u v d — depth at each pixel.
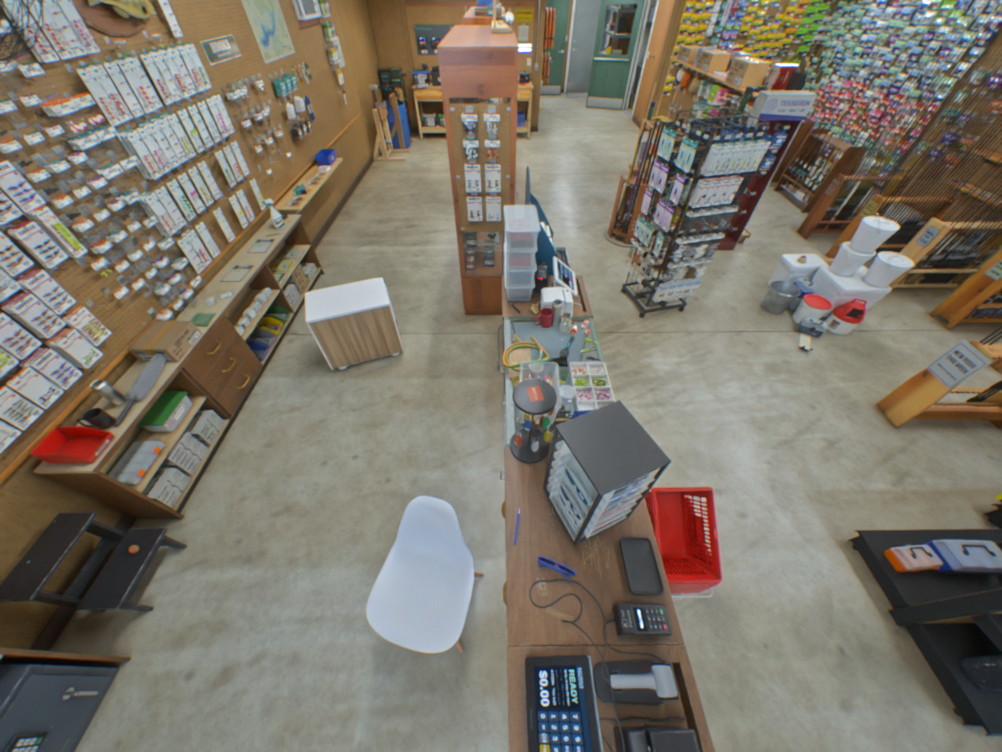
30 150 1.794
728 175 2.721
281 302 3.487
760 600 2.017
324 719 1.697
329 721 1.693
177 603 2.012
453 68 2.227
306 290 3.839
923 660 1.839
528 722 1.014
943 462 2.583
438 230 4.938
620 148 7.246
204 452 2.520
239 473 2.536
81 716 1.655
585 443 1.072
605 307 3.791
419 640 1.565
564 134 7.886
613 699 0.977
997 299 3.329
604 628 1.178
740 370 3.186
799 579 2.086
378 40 6.859
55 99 1.897
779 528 2.278
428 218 5.182
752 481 2.489
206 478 2.511
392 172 6.389
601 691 1.064
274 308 3.503
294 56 4.125
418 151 7.145
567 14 9.146
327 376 3.147
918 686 1.772
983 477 2.506
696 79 4.785
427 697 1.748
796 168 5.390
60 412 1.908
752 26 6.676
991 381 3.095
